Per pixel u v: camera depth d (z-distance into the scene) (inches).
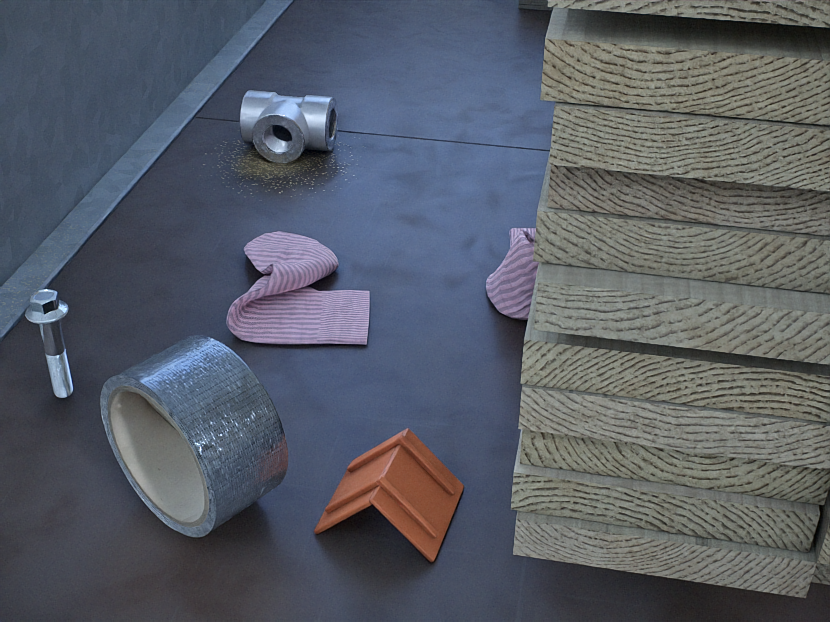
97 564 22.60
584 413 17.51
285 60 45.27
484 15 50.00
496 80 43.79
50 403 26.86
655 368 16.84
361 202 35.39
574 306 16.13
